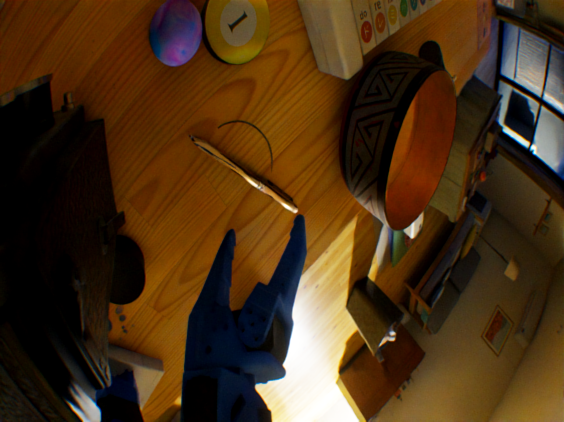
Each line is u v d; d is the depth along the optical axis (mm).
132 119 134
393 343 3088
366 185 212
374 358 3108
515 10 845
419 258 3073
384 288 2685
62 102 95
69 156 67
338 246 1679
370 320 1924
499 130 1751
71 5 71
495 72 2281
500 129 1734
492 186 3362
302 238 166
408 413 2794
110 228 113
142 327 212
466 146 1545
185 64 139
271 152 211
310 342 2173
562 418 595
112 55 106
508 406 1744
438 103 235
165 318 225
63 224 57
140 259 167
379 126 180
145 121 140
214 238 219
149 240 180
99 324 80
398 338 3088
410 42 241
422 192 276
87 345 61
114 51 106
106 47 101
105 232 104
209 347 123
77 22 80
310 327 2020
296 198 255
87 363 60
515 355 2268
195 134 167
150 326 218
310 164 245
